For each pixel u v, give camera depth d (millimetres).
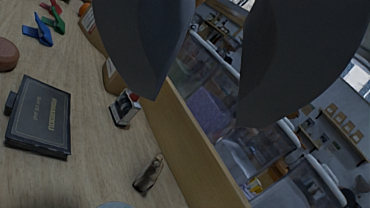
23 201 132
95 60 445
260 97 68
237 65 3248
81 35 482
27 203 134
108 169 246
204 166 313
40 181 161
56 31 387
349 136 1918
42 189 156
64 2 558
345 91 2084
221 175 291
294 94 61
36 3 402
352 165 1797
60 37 389
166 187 307
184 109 375
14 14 299
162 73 85
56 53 337
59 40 377
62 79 302
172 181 331
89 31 487
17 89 210
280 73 55
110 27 59
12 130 157
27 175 153
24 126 172
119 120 325
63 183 180
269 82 59
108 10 53
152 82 82
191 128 352
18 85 215
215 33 3761
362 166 1713
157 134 398
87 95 328
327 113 2071
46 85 241
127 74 82
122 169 266
